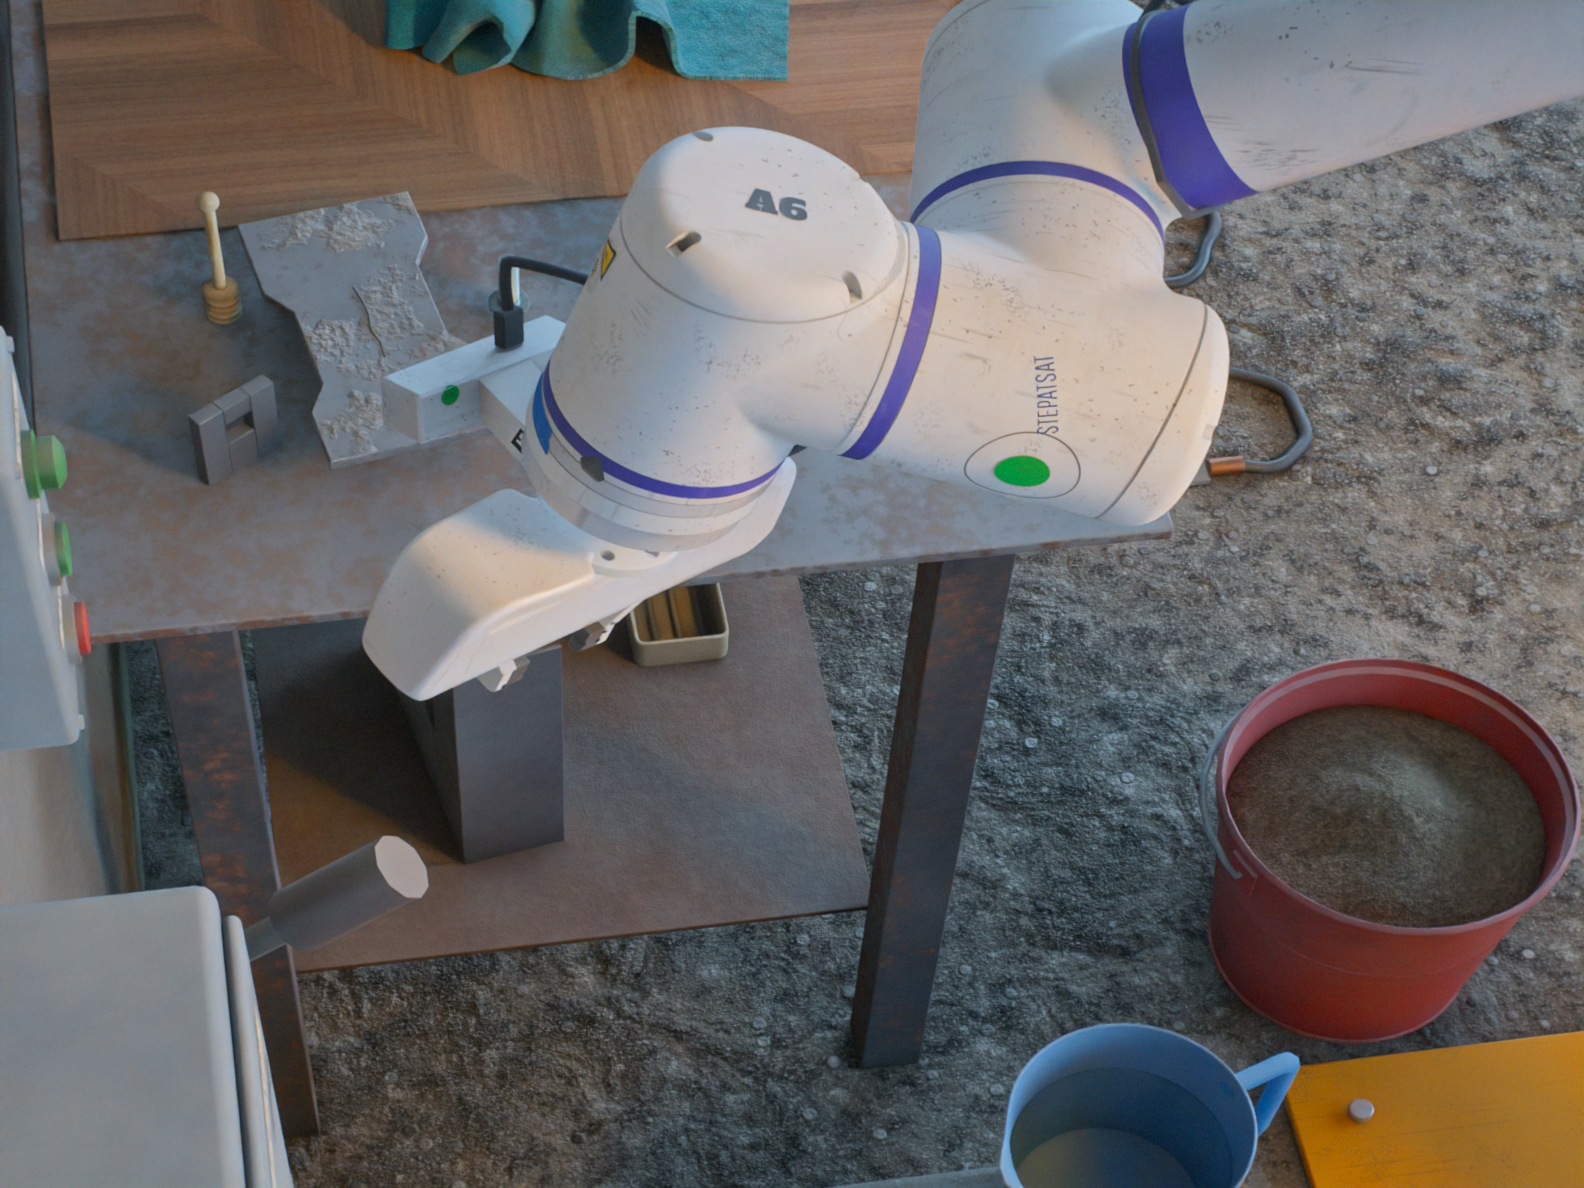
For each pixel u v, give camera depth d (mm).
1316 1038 2555
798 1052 2529
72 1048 951
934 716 2086
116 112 2014
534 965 2565
